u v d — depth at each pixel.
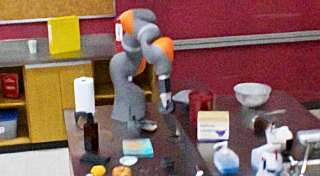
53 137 5.876
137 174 3.352
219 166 3.021
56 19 5.791
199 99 3.522
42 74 5.670
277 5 6.401
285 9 6.433
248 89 4.465
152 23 3.768
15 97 5.869
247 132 3.502
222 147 3.310
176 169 3.401
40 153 5.872
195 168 3.050
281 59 6.596
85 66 5.731
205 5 6.242
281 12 6.434
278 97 4.503
